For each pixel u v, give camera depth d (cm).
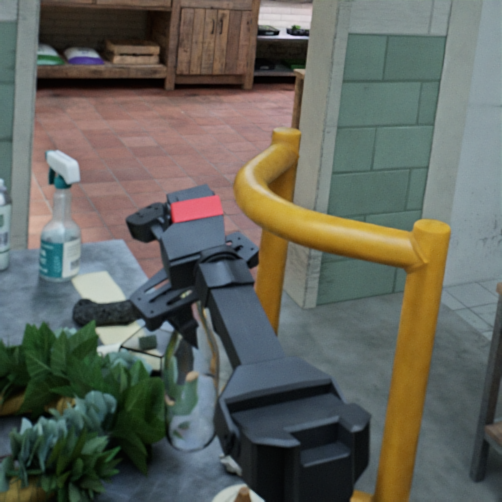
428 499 251.8
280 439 60.3
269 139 593.5
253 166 209.1
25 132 280.5
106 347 143.8
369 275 372.8
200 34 693.0
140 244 399.2
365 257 178.6
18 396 125.8
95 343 130.8
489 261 409.8
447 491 256.3
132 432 113.6
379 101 354.0
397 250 176.6
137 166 504.4
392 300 375.6
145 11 734.8
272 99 708.4
